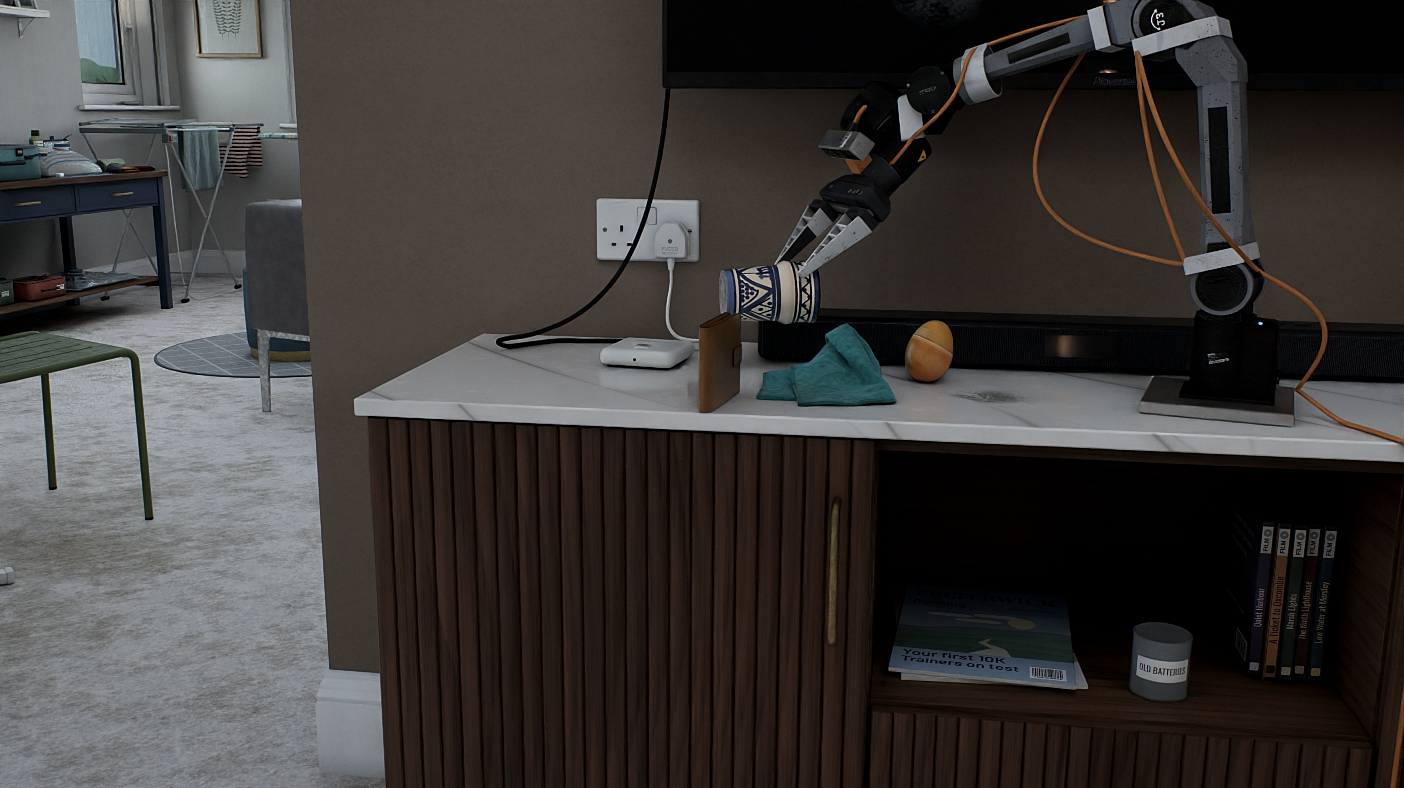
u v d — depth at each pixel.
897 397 1.452
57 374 5.127
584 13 1.762
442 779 1.521
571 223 1.826
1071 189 1.709
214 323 6.374
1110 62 1.558
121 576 2.917
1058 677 1.468
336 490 1.971
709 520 1.400
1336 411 1.397
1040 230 1.726
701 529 1.402
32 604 2.749
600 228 1.812
